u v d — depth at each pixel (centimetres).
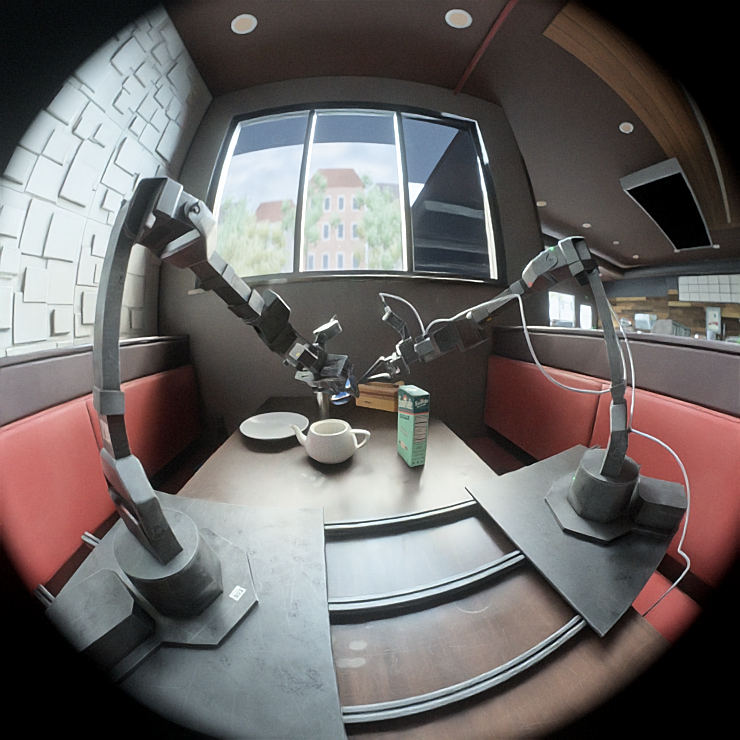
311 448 54.5
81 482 25.2
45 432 16.5
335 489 45.4
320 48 58.7
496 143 109.3
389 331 117.6
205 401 111.0
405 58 71.2
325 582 20.7
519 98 86.4
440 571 24.0
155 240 17.7
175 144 70.6
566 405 66.9
